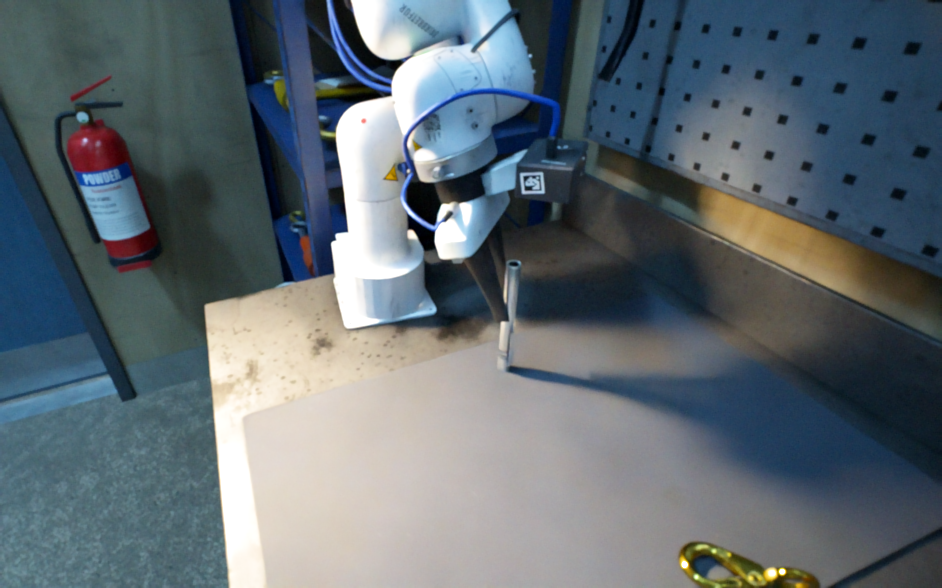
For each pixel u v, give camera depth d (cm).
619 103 69.4
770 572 35.8
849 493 42.2
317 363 61.5
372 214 60.9
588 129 76.3
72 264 151.4
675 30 58.9
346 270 65.5
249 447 51.0
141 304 166.5
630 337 60.7
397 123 56.5
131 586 126.3
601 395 53.3
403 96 42.3
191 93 139.7
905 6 39.6
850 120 44.8
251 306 73.1
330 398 56.0
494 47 40.8
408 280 64.8
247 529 43.9
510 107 42.6
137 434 168.5
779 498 42.3
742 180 55.4
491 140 44.6
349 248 70.4
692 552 38.3
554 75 81.2
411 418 52.7
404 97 42.2
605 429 49.6
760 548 39.0
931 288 45.1
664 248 68.7
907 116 41.0
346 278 65.9
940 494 41.5
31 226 158.3
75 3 121.6
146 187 148.4
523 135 85.4
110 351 170.1
